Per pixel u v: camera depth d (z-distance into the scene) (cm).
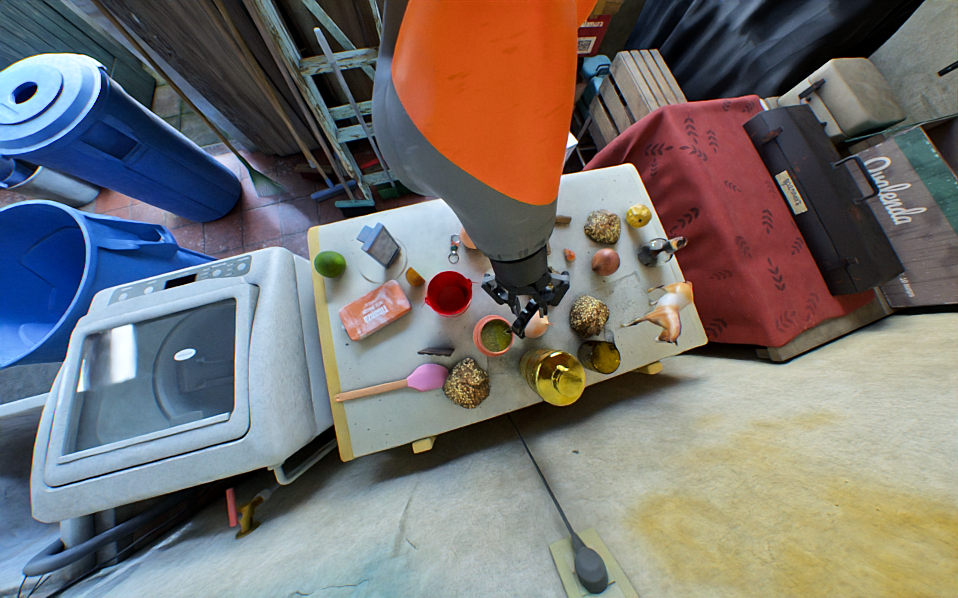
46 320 79.3
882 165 55.8
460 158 13.1
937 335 45.4
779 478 28.3
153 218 144.5
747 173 65.9
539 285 30.0
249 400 42.6
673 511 28.9
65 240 79.6
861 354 48.6
